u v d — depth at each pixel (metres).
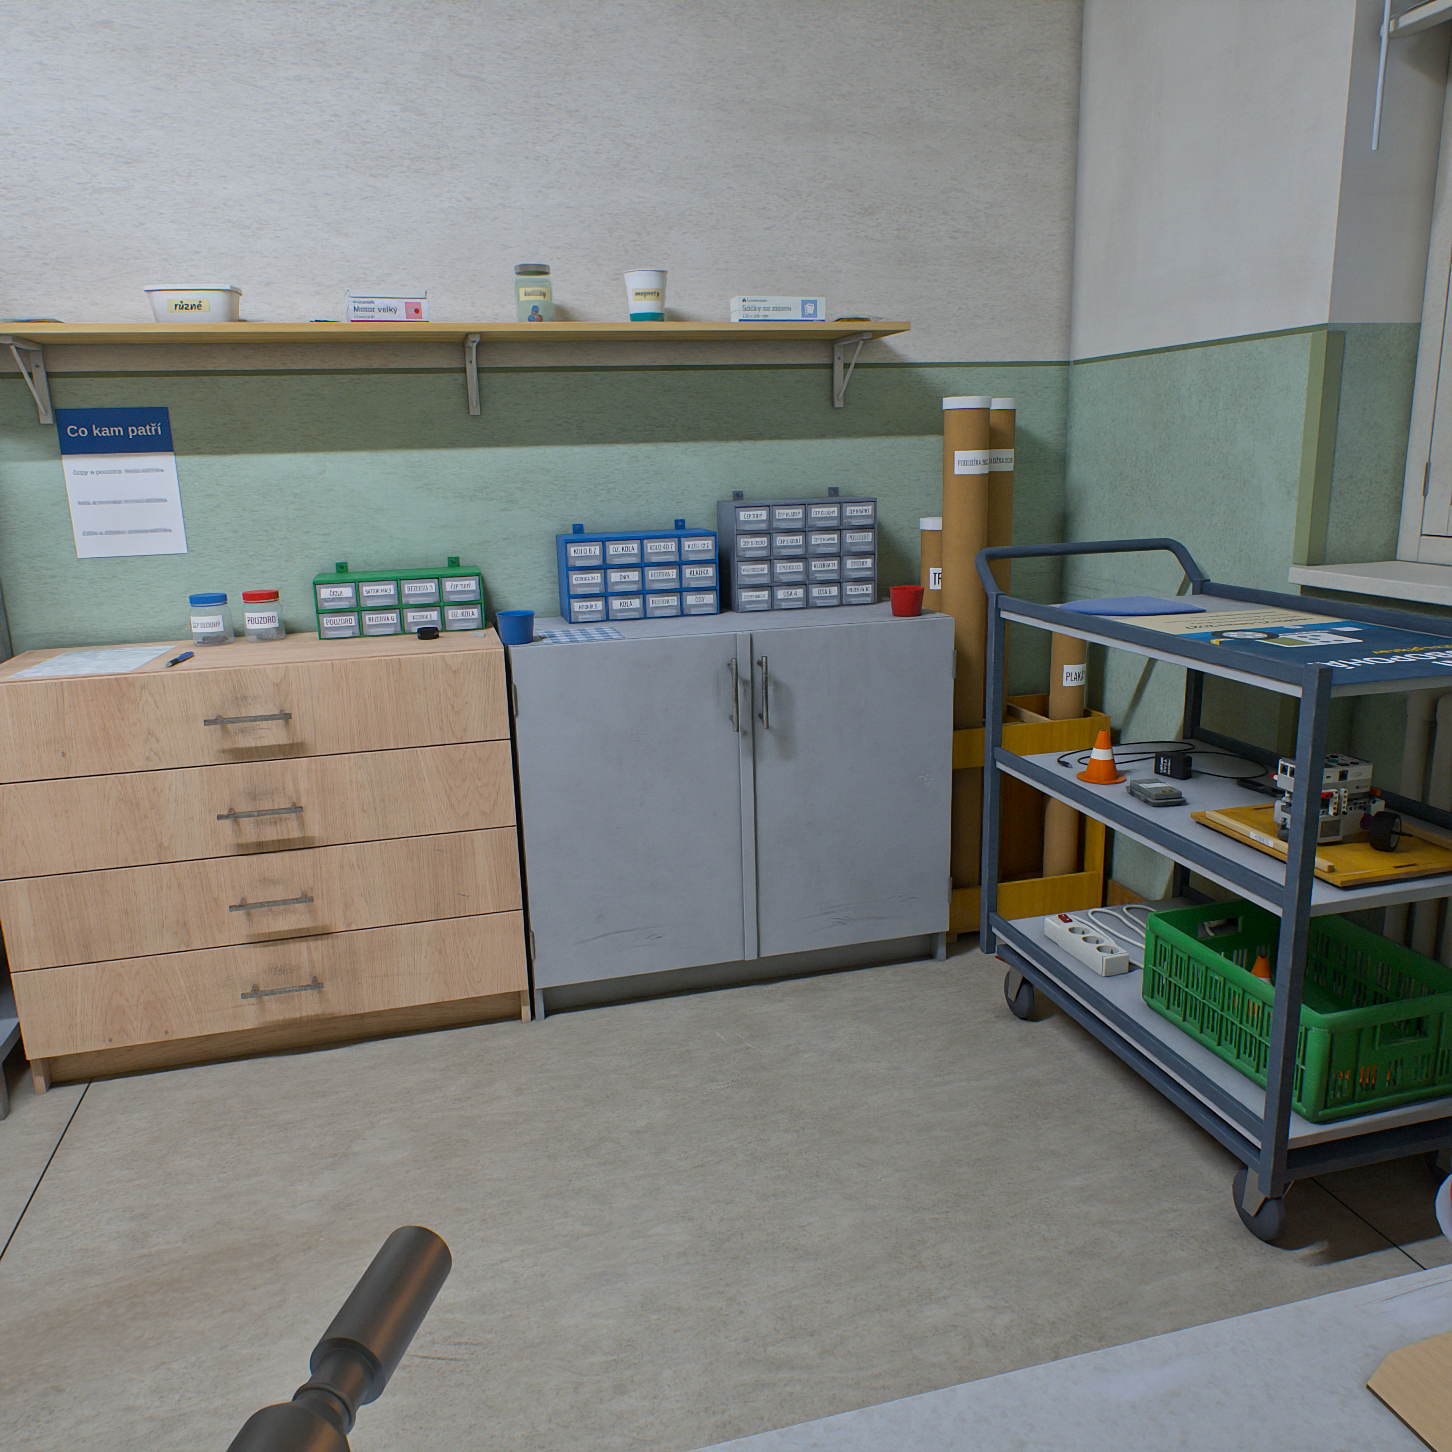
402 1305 0.307
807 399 2.701
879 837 2.527
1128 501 2.664
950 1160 1.920
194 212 2.301
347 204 2.368
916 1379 1.473
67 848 2.104
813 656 2.395
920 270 2.704
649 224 2.527
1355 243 2.028
